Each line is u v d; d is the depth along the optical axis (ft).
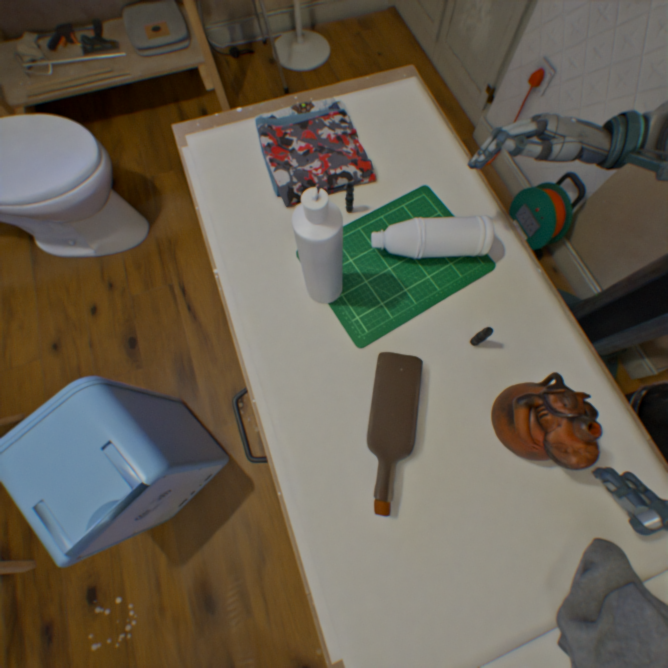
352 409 1.608
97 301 4.389
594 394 1.650
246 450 1.600
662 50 2.876
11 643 3.233
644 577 1.407
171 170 5.098
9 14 4.798
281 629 3.303
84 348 4.183
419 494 1.494
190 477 2.987
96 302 4.384
